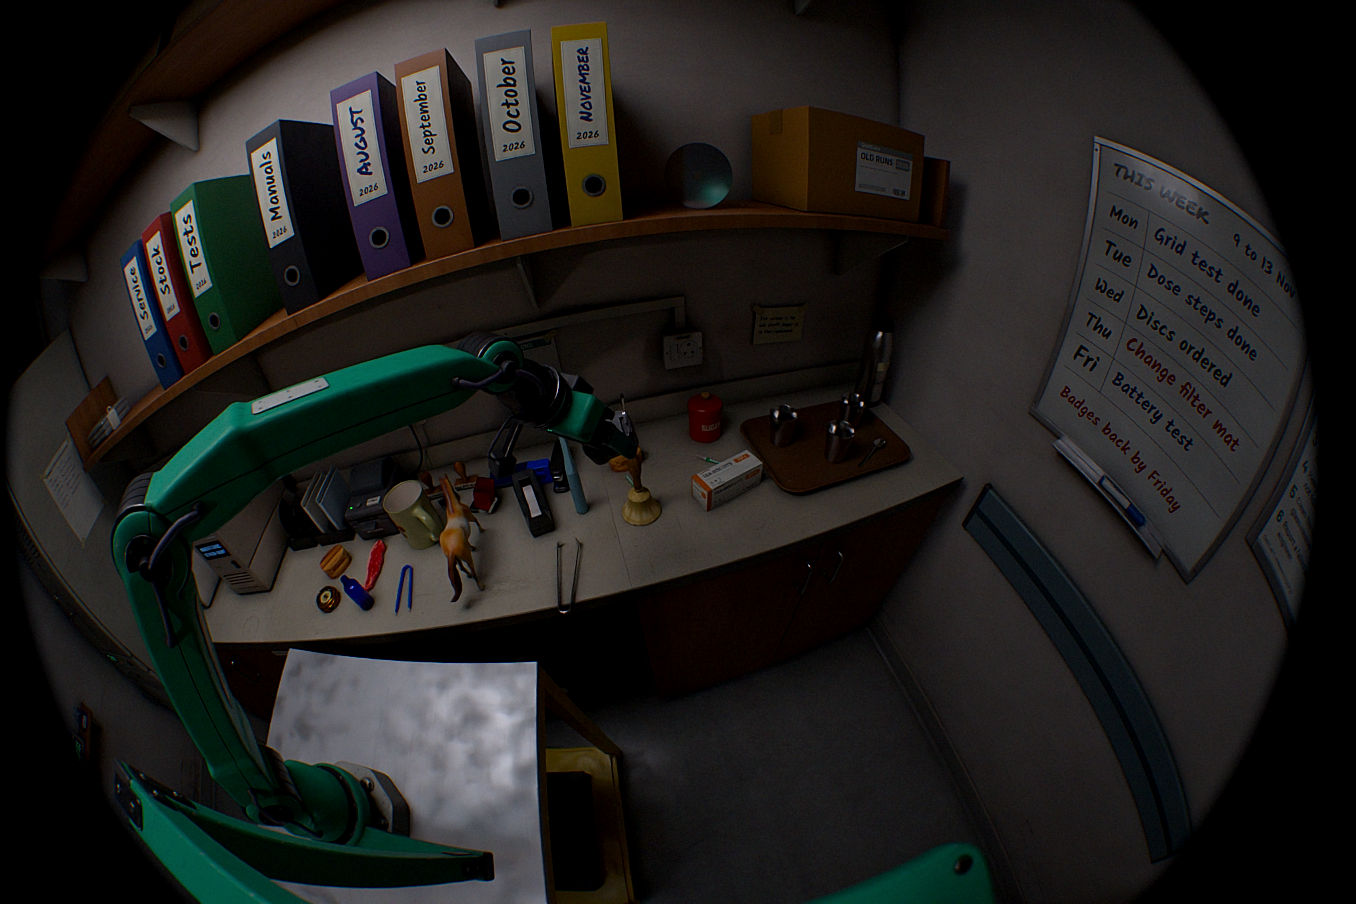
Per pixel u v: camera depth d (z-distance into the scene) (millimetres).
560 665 1411
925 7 379
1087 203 339
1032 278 542
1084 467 491
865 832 814
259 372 645
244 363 586
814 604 1038
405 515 703
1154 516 333
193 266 289
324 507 722
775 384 1118
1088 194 327
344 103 280
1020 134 404
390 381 246
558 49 339
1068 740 457
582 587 697
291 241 369
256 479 171
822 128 498
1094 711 407
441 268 479
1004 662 740
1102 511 470
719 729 1199
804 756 1081
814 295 986
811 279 953
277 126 246
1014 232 542
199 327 366
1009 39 264
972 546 873
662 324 936
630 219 534
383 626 618
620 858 760
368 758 397
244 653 575
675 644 938
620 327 912
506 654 1306
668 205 690
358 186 369
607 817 866
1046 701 568
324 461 867
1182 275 189
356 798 281
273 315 511
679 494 864
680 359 963
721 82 597
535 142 422
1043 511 632
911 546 1023
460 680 527
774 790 1001
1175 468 282
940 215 629
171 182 244
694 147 540
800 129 513
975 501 829
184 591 132
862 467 885
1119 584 414
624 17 464
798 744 1119
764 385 1110
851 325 1077
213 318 381
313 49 276
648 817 961
